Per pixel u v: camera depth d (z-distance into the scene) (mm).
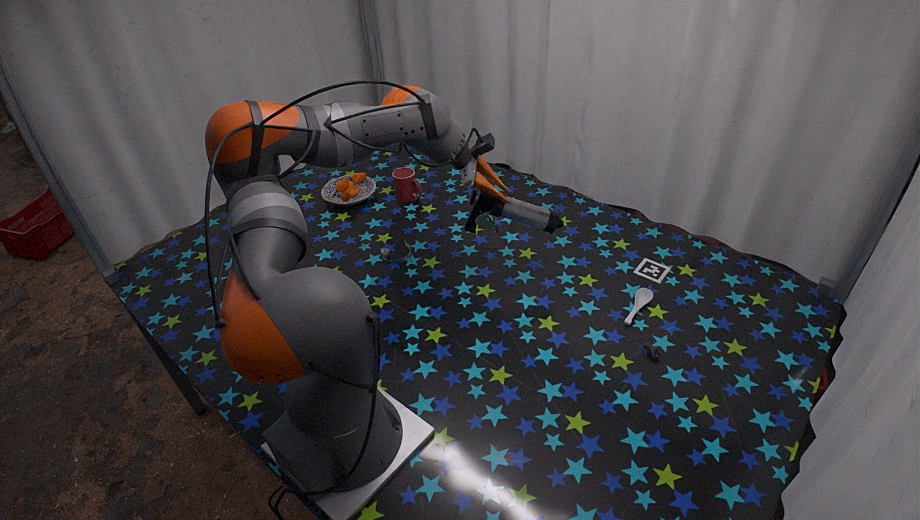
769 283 1407
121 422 1996
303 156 962
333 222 1726
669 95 1415
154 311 1417
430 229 1672
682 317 1322
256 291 774
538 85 1688
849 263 1264
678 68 1352
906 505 410
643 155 1585
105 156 1453
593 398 1142
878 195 1175
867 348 874
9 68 1153
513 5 1580
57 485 1764
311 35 1841
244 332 748
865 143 1139
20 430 1953
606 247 1561
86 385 2148
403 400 1159
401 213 1752
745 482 967
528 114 1776
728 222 1510
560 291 1417
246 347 744
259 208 872
